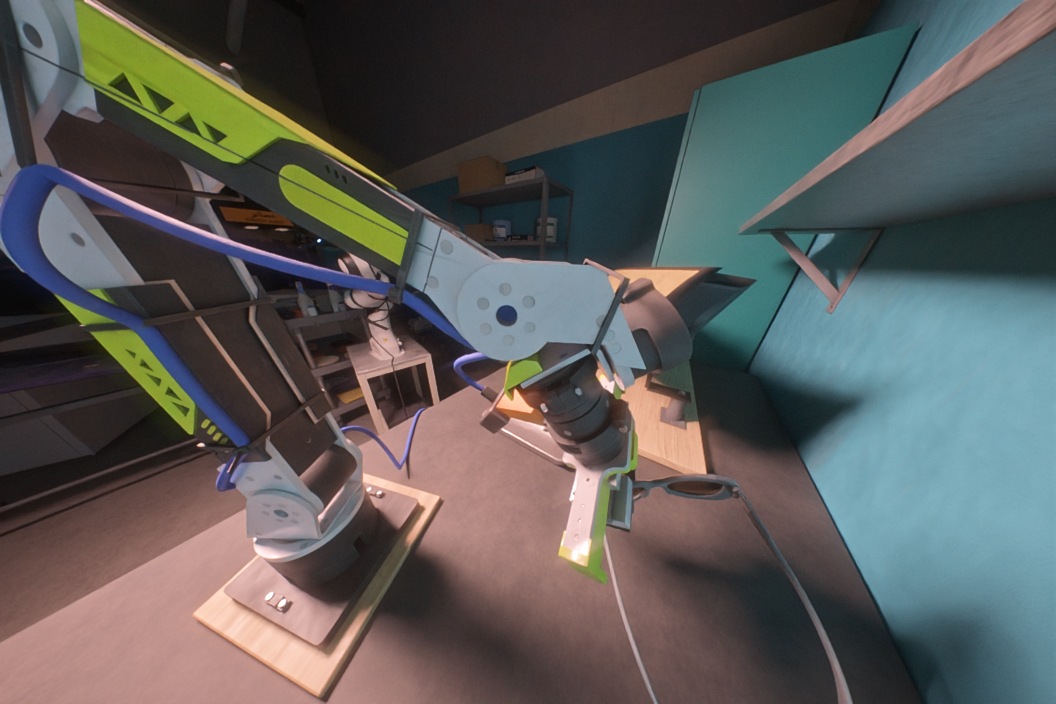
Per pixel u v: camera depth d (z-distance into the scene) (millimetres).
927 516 234
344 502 244
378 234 98
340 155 112
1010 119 109
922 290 316
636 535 305
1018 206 238
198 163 86
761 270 759
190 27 2715
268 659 195
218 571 256
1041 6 70
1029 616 157
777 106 627
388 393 1821
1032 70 81
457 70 2129
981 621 178
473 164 1950
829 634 223
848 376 399
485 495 352
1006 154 141
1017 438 191
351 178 90
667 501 349
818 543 298
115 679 185
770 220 406
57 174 81
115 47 71
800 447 460
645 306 133
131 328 108
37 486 1168
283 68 3376
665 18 1261
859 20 849
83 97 79
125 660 194
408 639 216
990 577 181
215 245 91
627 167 1606
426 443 445
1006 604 169
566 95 1677
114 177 107
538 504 341
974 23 353
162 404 137
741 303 818
